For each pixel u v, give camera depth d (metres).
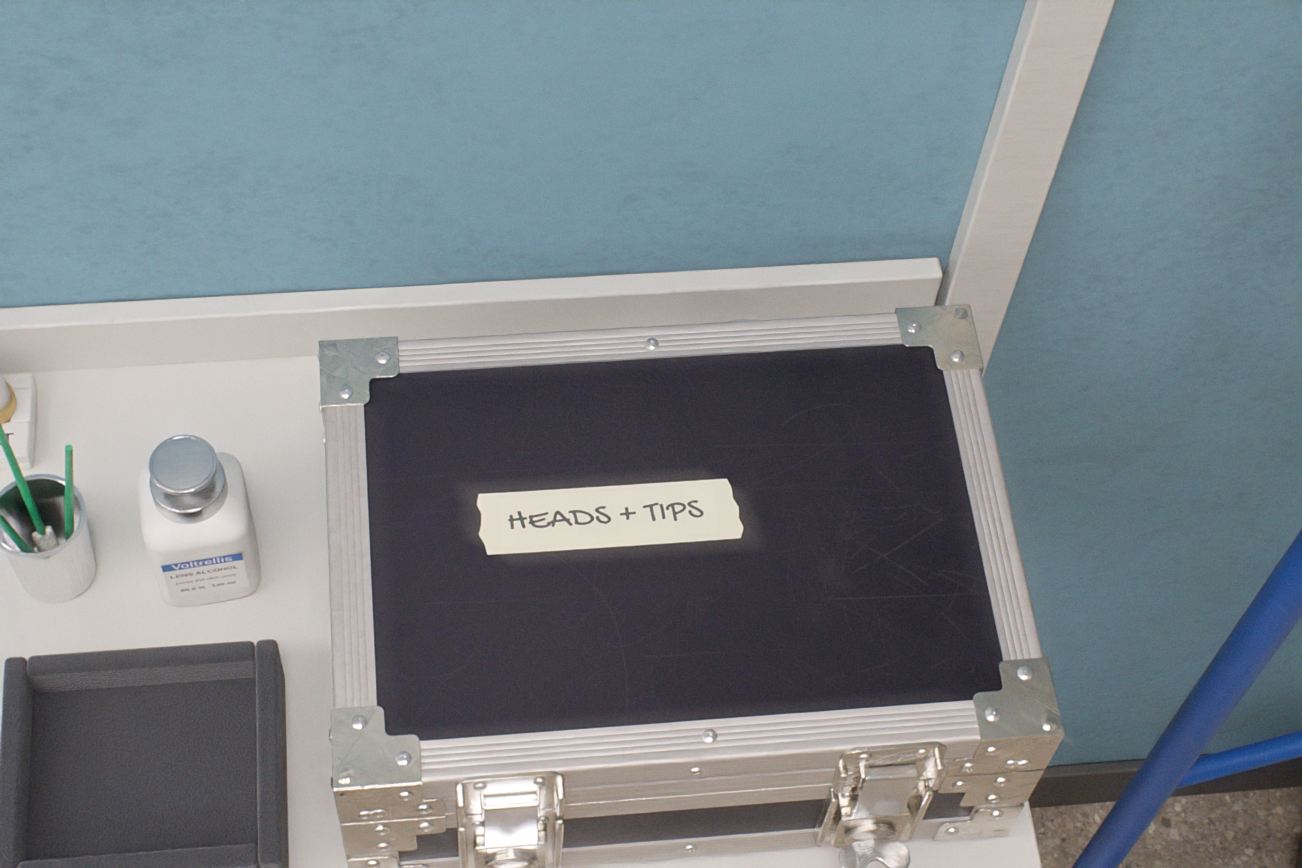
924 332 1.058
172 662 1.046
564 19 1.002
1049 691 0.961
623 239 1.156
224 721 1.056
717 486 1.010
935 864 1.060
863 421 1.033
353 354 1.035
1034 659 0.969
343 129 1.054
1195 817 1.957
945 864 1.060
